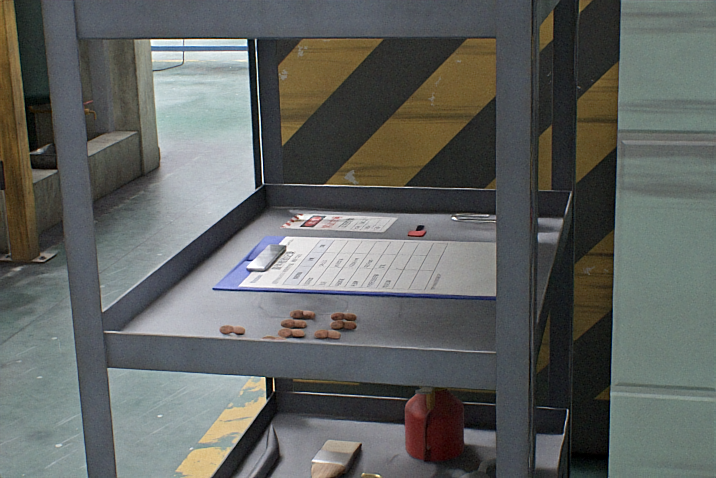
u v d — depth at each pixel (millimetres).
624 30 903
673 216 931
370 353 1159
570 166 1697
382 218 1726
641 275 949
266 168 1795
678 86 905
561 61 1661
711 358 954
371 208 1773
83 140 1161
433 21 1062
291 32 1092
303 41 2103
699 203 924
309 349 1171
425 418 1672
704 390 963
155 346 1207
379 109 2106
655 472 990
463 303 1372
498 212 1091
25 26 4093
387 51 2076
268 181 1800
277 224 1716
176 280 1472
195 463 2234
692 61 898
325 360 1171
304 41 2103
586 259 2097
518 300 1109
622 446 990
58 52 1142
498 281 1108
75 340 1225
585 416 2174
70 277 1203
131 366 1219
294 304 1386
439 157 2105
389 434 1808
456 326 1302
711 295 941
